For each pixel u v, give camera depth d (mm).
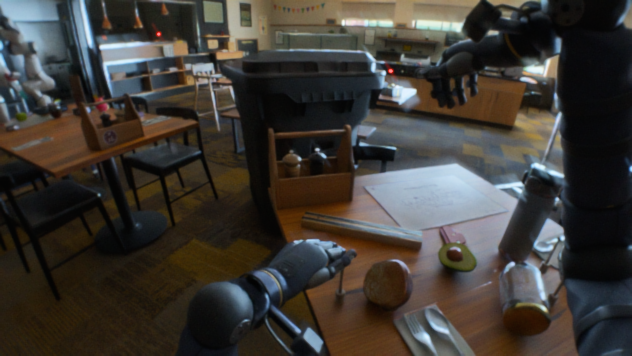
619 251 278
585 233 288
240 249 1799
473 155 3541
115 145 1322
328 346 487
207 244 1823
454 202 954
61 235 1789
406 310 561
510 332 512
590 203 271
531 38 244
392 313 554
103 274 1518
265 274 358
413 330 515
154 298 1409
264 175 1709
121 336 1194
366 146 1410
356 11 8120
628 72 202
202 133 3881
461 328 523
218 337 276
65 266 1538
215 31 7371
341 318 540
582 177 267
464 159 3395
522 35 251
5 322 1153
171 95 6399
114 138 1308
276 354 1196
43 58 6729
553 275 651
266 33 9292
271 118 1428
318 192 885
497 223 852
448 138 4132
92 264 1578
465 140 4098
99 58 4773
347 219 796
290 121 1480
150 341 1192
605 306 233
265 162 1656
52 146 1315
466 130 4606
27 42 1805
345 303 573
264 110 1404
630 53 196
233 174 2757
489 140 4184
